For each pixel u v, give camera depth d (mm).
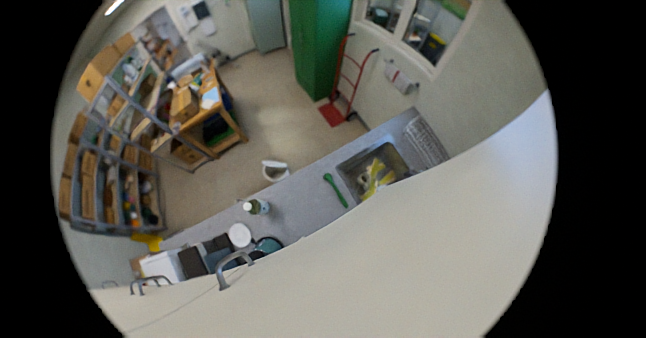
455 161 123
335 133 2020
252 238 743
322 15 975
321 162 930
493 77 286
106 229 552
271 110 2194
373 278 62
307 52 1501
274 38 2487
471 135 638
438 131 953
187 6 1137
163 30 2895
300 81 2211
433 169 172
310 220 811
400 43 904
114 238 631
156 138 1101
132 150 1408
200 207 1702
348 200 842
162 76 1102
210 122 1965
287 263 181
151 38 2241
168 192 1773
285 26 2355
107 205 670
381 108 1541
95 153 629
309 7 931
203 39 1966
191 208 1694
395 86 1184
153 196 1625
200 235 772
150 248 1029
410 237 78
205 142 1916
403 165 935
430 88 840
